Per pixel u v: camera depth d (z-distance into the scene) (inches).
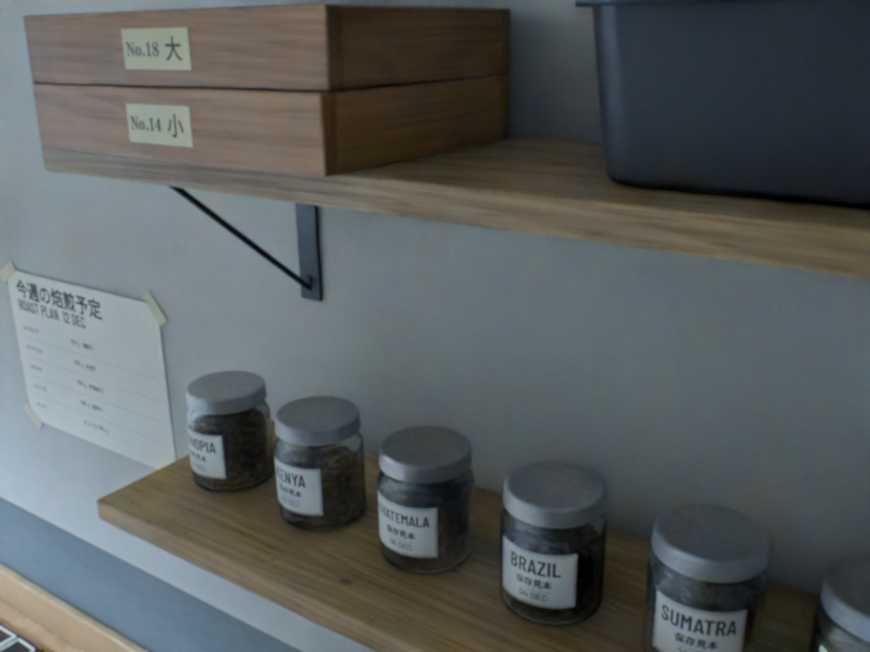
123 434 41.38
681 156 16.05
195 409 28.46
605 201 15.75
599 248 24.68
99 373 41.13
